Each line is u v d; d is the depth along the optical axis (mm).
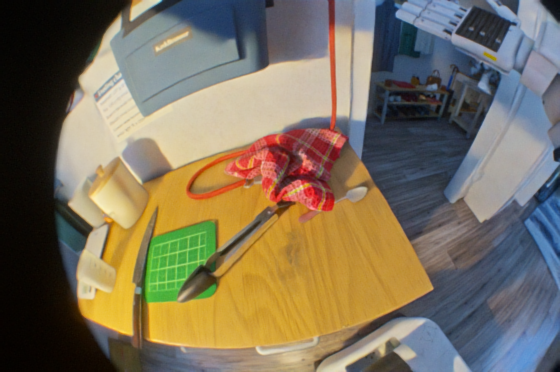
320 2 206
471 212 1190
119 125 189
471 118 1883
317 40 271
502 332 558
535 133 537
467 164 1008
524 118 581
